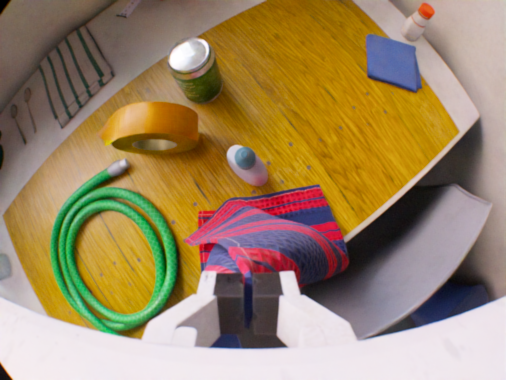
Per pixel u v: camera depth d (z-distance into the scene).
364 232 0.678
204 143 0.444
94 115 0.449
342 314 0.443
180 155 0.442
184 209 0.435
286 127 0.447
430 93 0.455
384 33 0.465
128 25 0.468
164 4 0.472
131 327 0.402
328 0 0.471
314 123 0.448
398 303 0.389
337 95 0.452
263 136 0.445
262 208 0.433
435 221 0.501
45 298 0.418
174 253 0.413
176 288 0.425
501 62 0.334
